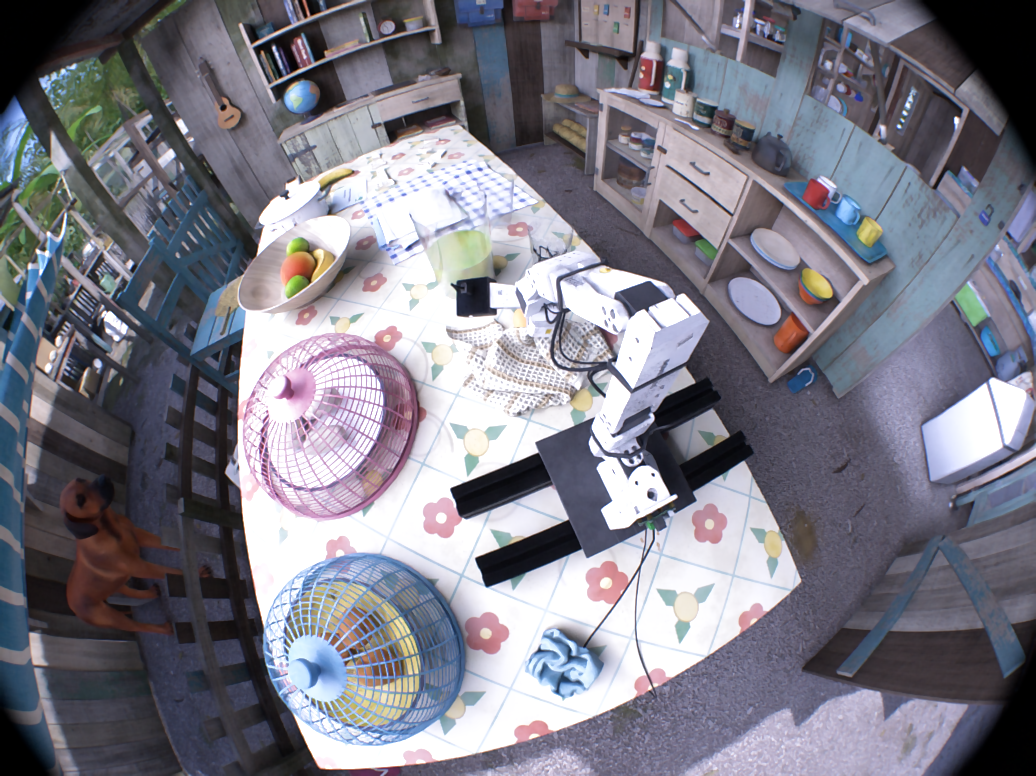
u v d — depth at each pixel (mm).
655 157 1316
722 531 399
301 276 585
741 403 1269
